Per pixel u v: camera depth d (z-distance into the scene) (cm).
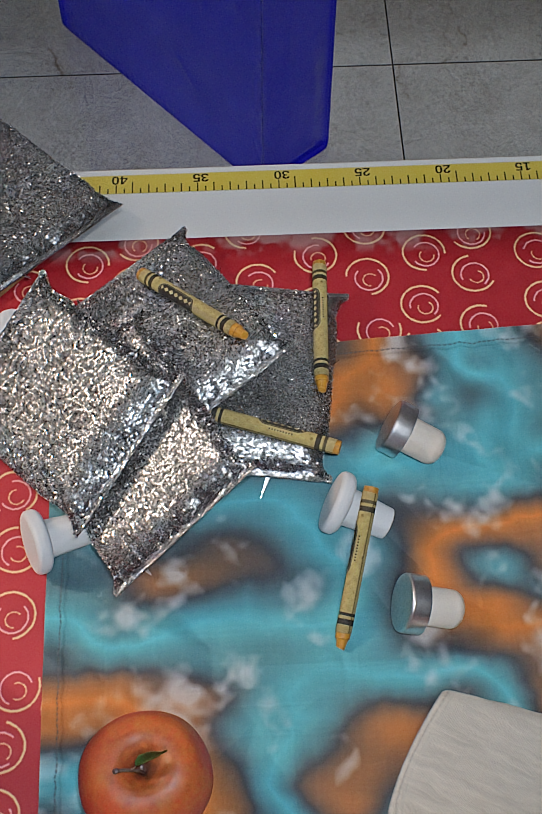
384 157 188.7
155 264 72.1
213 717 62.9
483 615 65.4
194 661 64.1
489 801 60.4
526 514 68.1
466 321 73.9
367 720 62.9
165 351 65.9
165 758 56.6
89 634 64.9
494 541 67.4
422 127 191.4
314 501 68.4
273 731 62.6
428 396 71.5
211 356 67.3
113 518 63.6
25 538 65.9
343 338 73.4
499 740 61.0
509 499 68.5
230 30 163.4
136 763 55.7
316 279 72.0
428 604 62.7
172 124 191.6
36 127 191.2
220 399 66.9
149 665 64.0
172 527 62.4
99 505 63.2
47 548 64.2
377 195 78.3
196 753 57.1
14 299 74.5
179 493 62.2
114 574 63.1
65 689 63.5
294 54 166.7
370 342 73.1
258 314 68.6
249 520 67.9
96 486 63.2
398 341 73.2
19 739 62.5
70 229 74.5
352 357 72.7
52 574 66.4
